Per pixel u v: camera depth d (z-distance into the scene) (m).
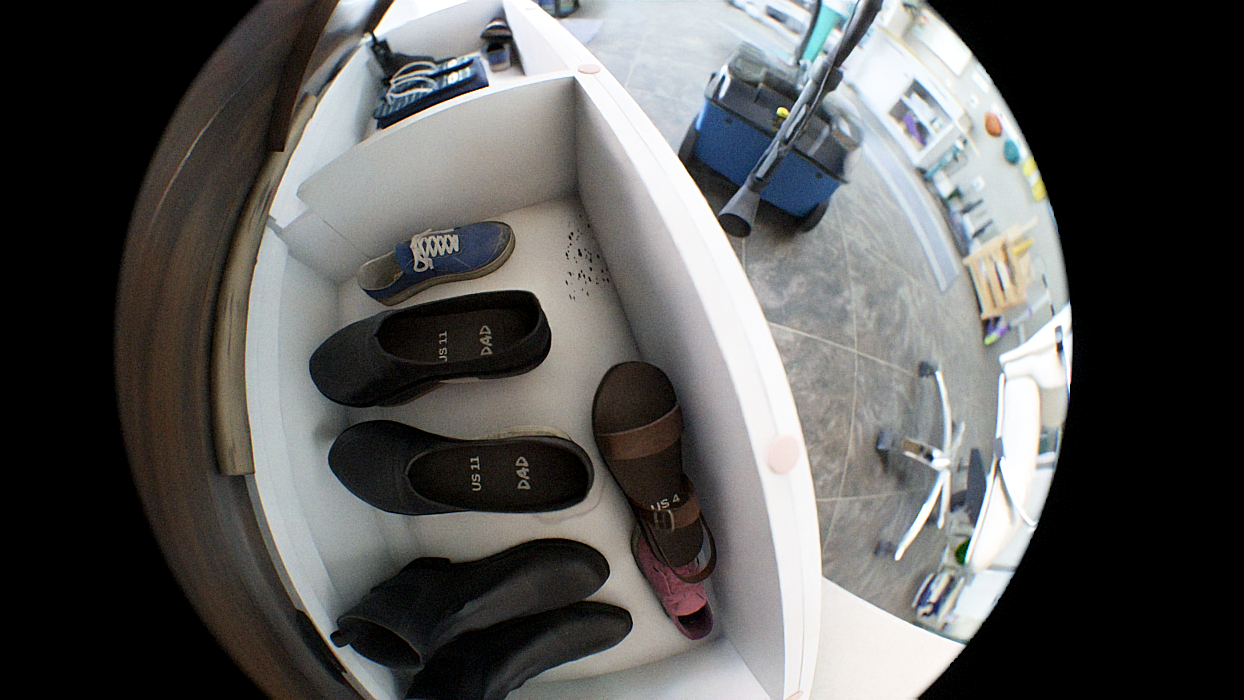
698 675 0.212
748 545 0.179
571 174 0.382
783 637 0.119
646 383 0.267
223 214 0.086
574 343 0.377
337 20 0.100
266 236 0.197
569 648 0.239
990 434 0.530
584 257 0.403
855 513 0.522
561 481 0.262
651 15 1.097
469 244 0.360
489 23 0.437
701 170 0.726
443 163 0.282
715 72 0.497
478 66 0.439
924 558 0.433
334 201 0.244
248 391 0.155
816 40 0.754
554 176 0.376
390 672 0.134
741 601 0.205
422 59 0.415
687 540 0.255
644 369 0.266
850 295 0.658
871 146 0.877
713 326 0.168
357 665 0.102
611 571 0.314
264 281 0.201
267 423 0.176
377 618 0.139
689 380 0.232
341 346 0.240
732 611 0.235
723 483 0.211
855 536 0.505
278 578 0.101
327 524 0.220
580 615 0.271
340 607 0.150
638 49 0.918
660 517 0.209
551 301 0.388
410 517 0.320
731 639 0.249
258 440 0.153
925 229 0.772
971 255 0.739
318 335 0.320
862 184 0.782
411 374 0.247
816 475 0.553
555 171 0.367
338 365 0.235
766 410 0.157
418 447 0.224
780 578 0.132
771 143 0.449
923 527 0.477
